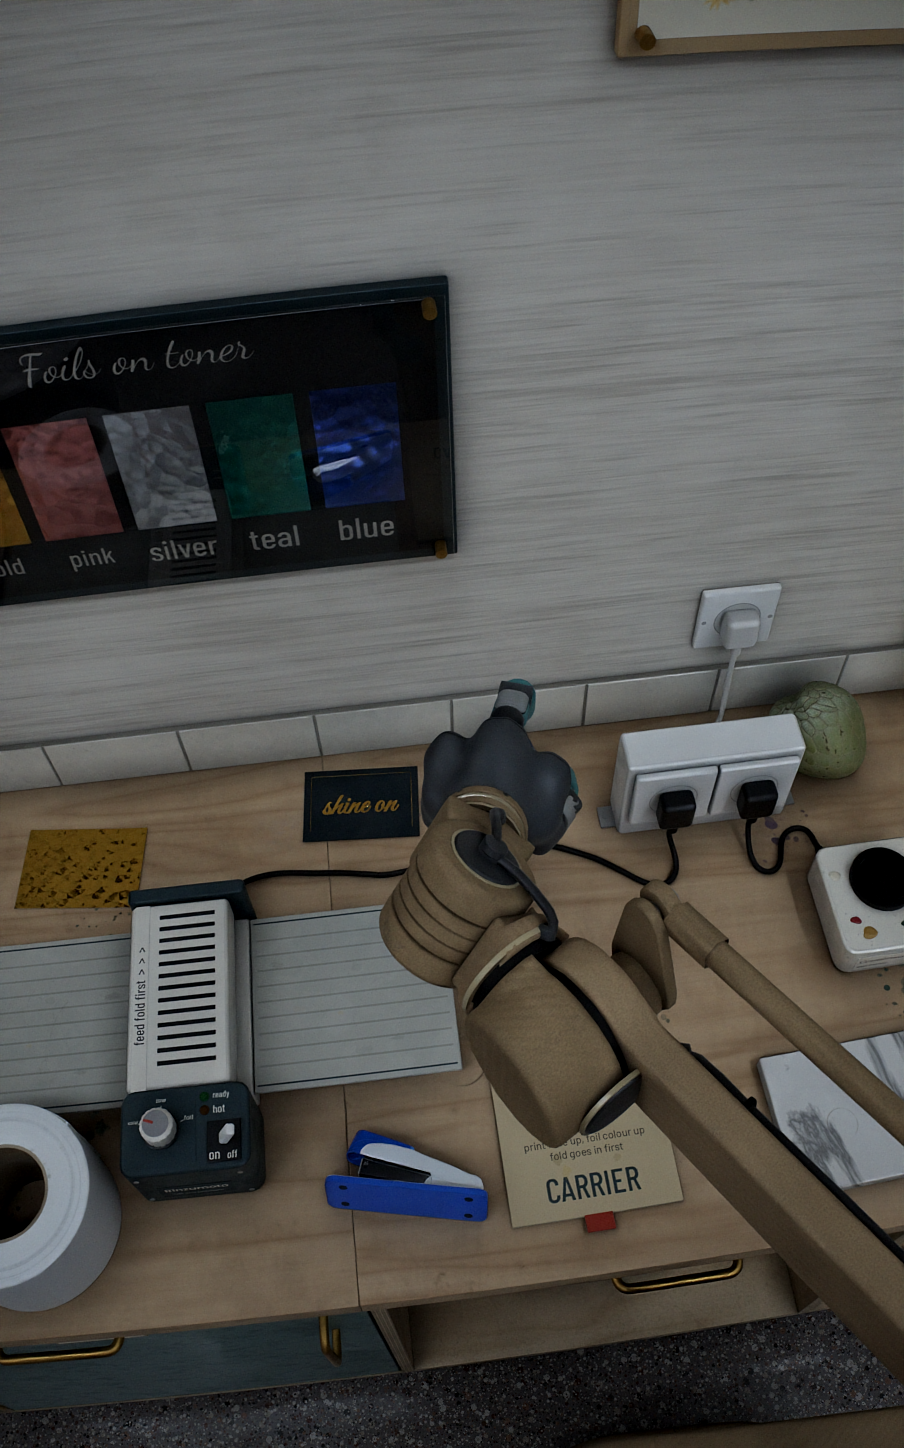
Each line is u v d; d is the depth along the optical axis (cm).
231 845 125.6
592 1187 103.4
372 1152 103.6
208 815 127.8
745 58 74.5
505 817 70.9
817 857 117.1
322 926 115.6
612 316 90.2
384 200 80.2
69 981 112.8
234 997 109.6
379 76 73.1
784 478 106.4
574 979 60.1
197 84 72.0
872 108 78.1
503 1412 170.6
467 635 119.2
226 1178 99.7
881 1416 91.6
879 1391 169.8
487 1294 100.7
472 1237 101.7
